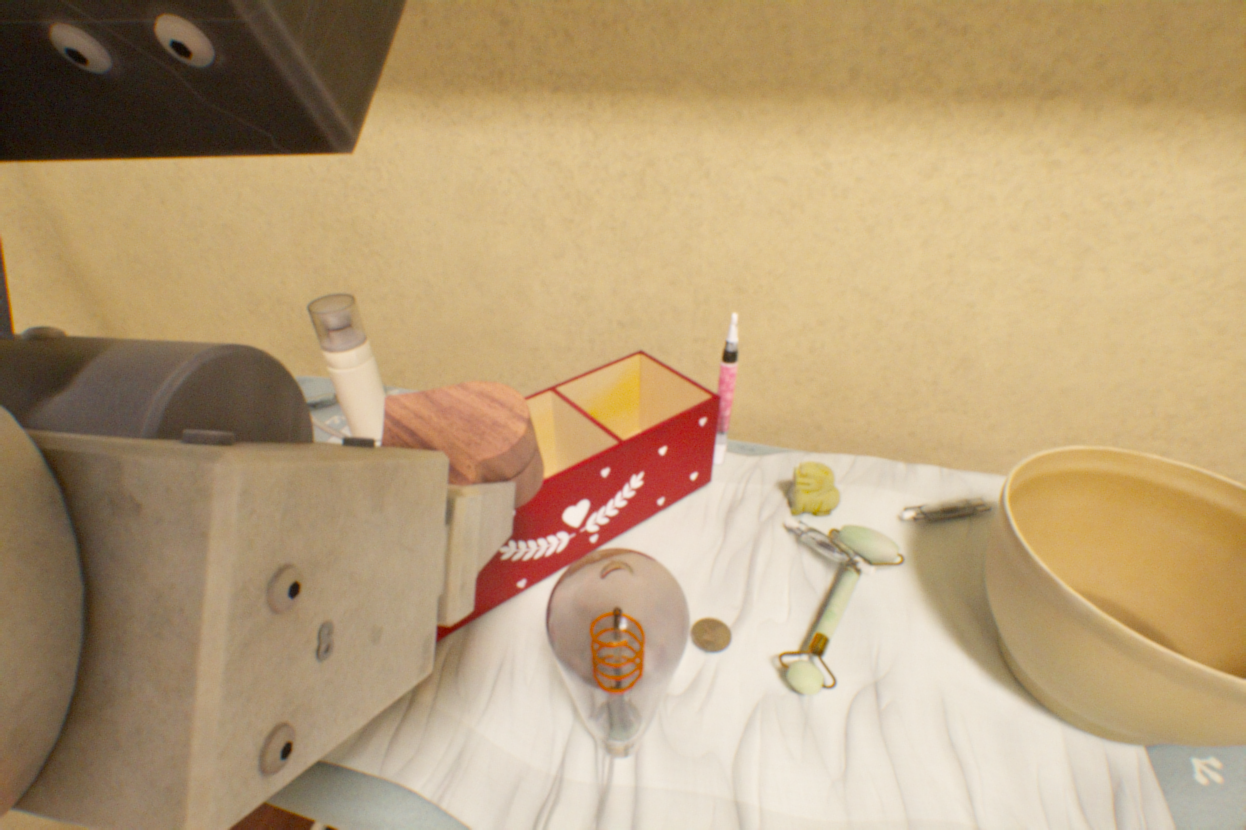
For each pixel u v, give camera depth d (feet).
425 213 2.086
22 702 0.213
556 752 1.089
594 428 1.407
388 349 2.488
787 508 1.579
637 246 1.937
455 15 1.705
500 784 1.045
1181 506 1.181
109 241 2.591
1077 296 1.662
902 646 1.249
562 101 1.754
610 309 2.093
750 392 2.122
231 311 2.621
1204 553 1.171
